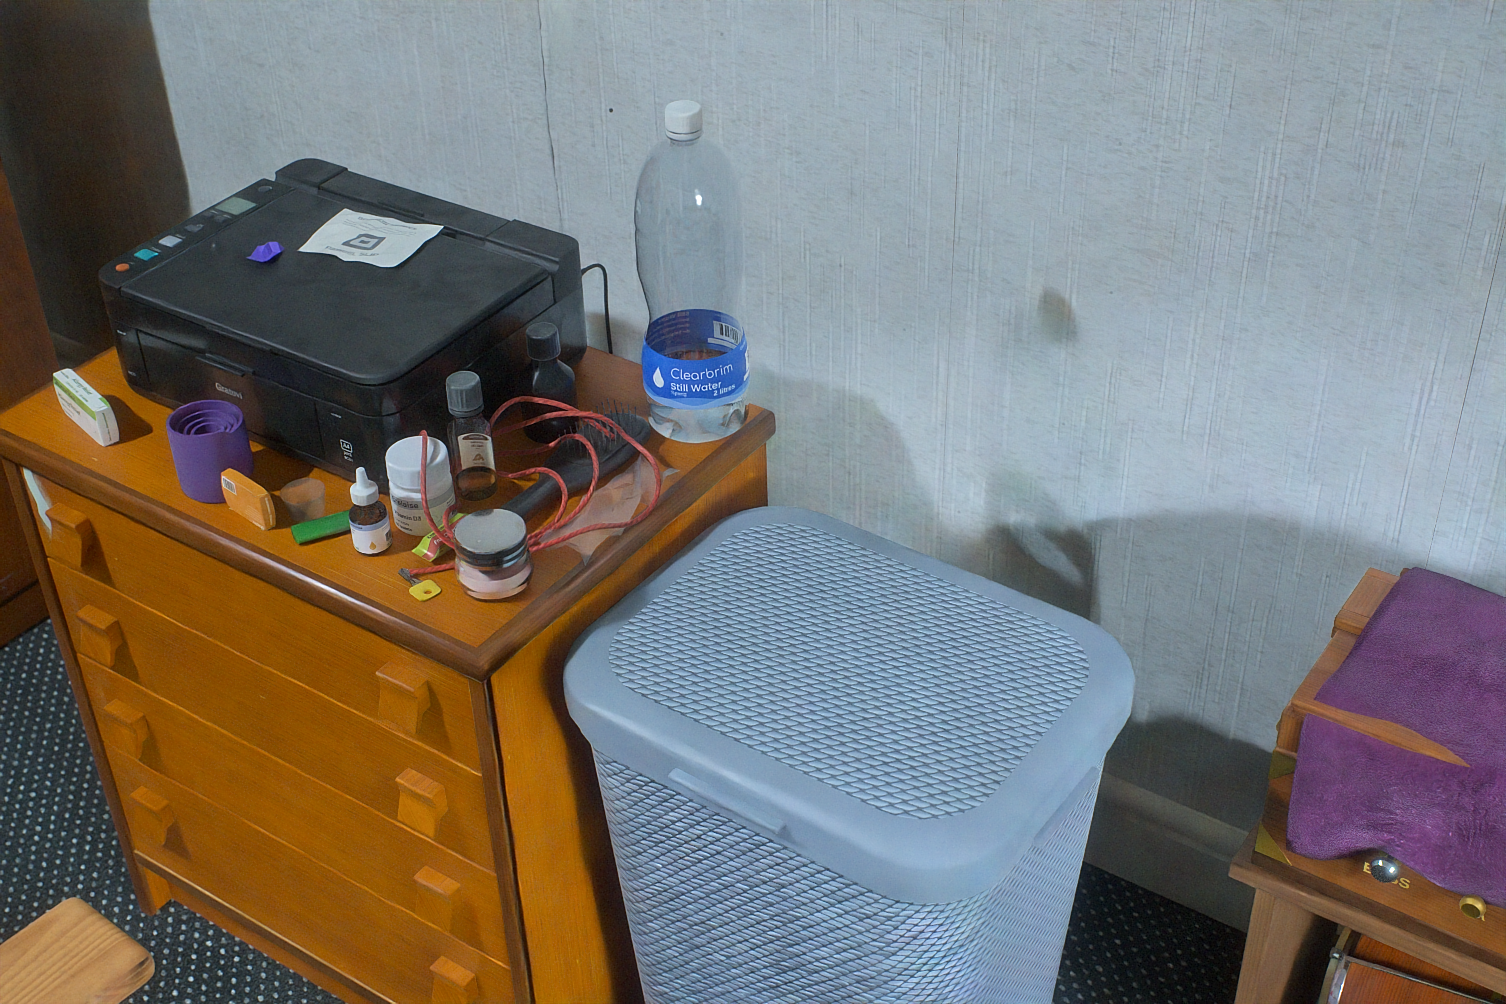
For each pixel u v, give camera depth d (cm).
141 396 190.7
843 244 206.8
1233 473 192.9
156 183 273.5
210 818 205.7
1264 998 187.3
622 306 231.4
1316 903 171.4
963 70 186.9
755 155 207.5
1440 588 171.5
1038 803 149.6
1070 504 207.1
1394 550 186.7
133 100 266.6
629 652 163.7
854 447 221.3
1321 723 160.9
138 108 266.8
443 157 236.1
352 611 164.6
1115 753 222.3
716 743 154.8
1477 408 174.0
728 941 168.7
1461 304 169.8
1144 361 192.2
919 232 200.1
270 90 248.5
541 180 228.3
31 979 142.3
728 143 208.8
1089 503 205.6
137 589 188.7
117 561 188.1
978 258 197.5
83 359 306.4
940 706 157.0
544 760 173.2
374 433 171.0
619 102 214.9
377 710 174.1
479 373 178.4
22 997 141.0
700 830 161.0
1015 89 184.7
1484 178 162.8
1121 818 224.6
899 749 153.1
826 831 148.2
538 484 174.1
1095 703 157.8
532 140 225.8
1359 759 159.7
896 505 222.2
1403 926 167.1
